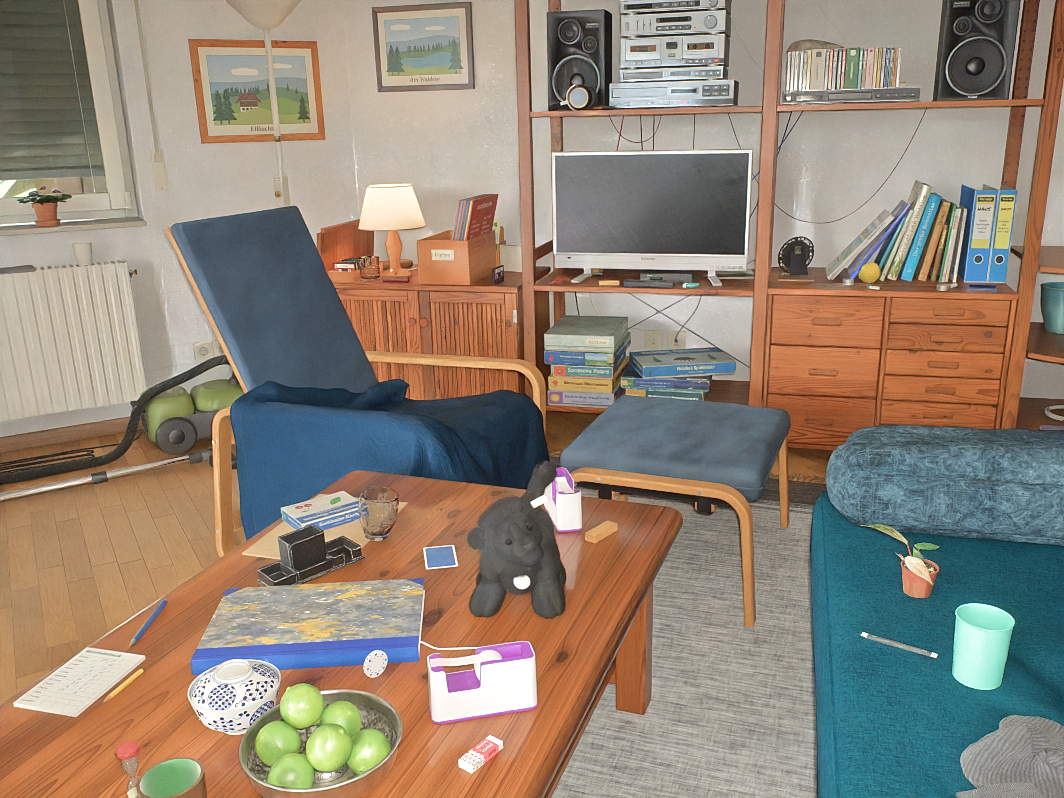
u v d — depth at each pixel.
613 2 3.670
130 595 2.553
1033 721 1.235
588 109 3.272
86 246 3.586
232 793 1.133
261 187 3.973
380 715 1.233
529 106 3.284
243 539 2.882
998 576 1.617
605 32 3.351
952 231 3.237
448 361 2.898
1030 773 1.131
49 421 3.786
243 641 1.416
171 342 3.947
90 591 2.581
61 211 3.704
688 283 3.368
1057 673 1.350
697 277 3.563
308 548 1.662
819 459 3.430
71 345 3.639
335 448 2.360
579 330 3.583
